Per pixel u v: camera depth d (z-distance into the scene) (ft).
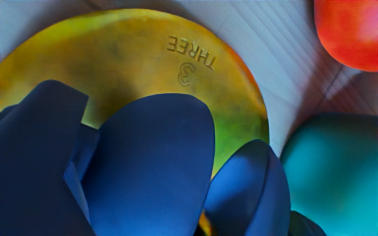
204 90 0.269
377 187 0.262
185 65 0.255
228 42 0.330
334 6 0.299
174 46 0.249
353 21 0.289
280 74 0.376
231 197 0.227
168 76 0.249
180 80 0.255
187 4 0.298
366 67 0.340
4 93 0.200
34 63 0.204
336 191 0.301
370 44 0.296
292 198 0.375
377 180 0.265
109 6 0.264
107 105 0.229
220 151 0.291
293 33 0.372
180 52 0.253
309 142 0.367
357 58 0.328
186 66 0.257
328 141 0.342
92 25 0.217
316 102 0.419
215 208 0.232
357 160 0.294
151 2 0.281
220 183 0.236
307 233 0.168
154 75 0.243
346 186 0.291
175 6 0.292
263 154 0.186
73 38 0.212
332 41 0.330
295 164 0.370
